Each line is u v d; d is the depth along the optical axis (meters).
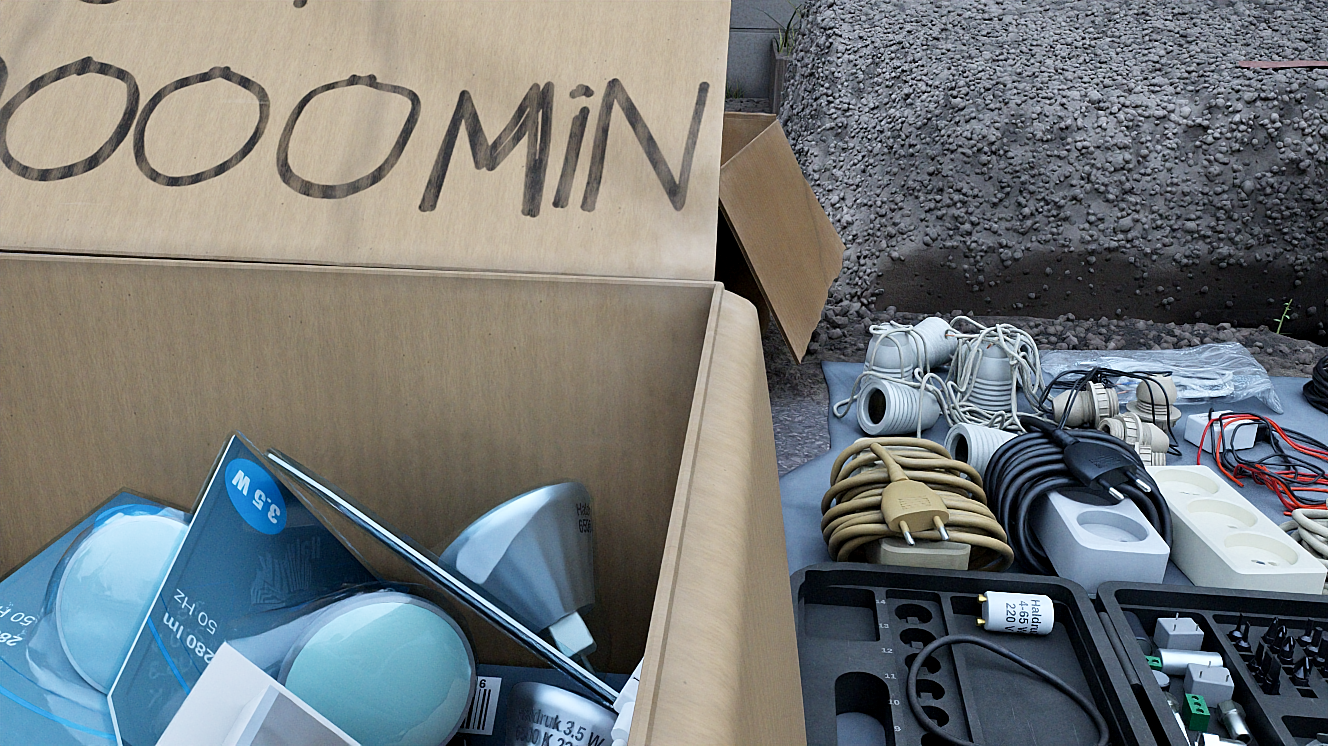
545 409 0.356
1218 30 1.396
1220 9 1.549
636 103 0.358
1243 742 0.501
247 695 0.235
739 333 0.301
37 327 0.363
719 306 0.314
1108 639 0.545
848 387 0.956
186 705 0.223
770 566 0.260
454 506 0.371
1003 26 1.506
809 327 0.848
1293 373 1.010
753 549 0.216
